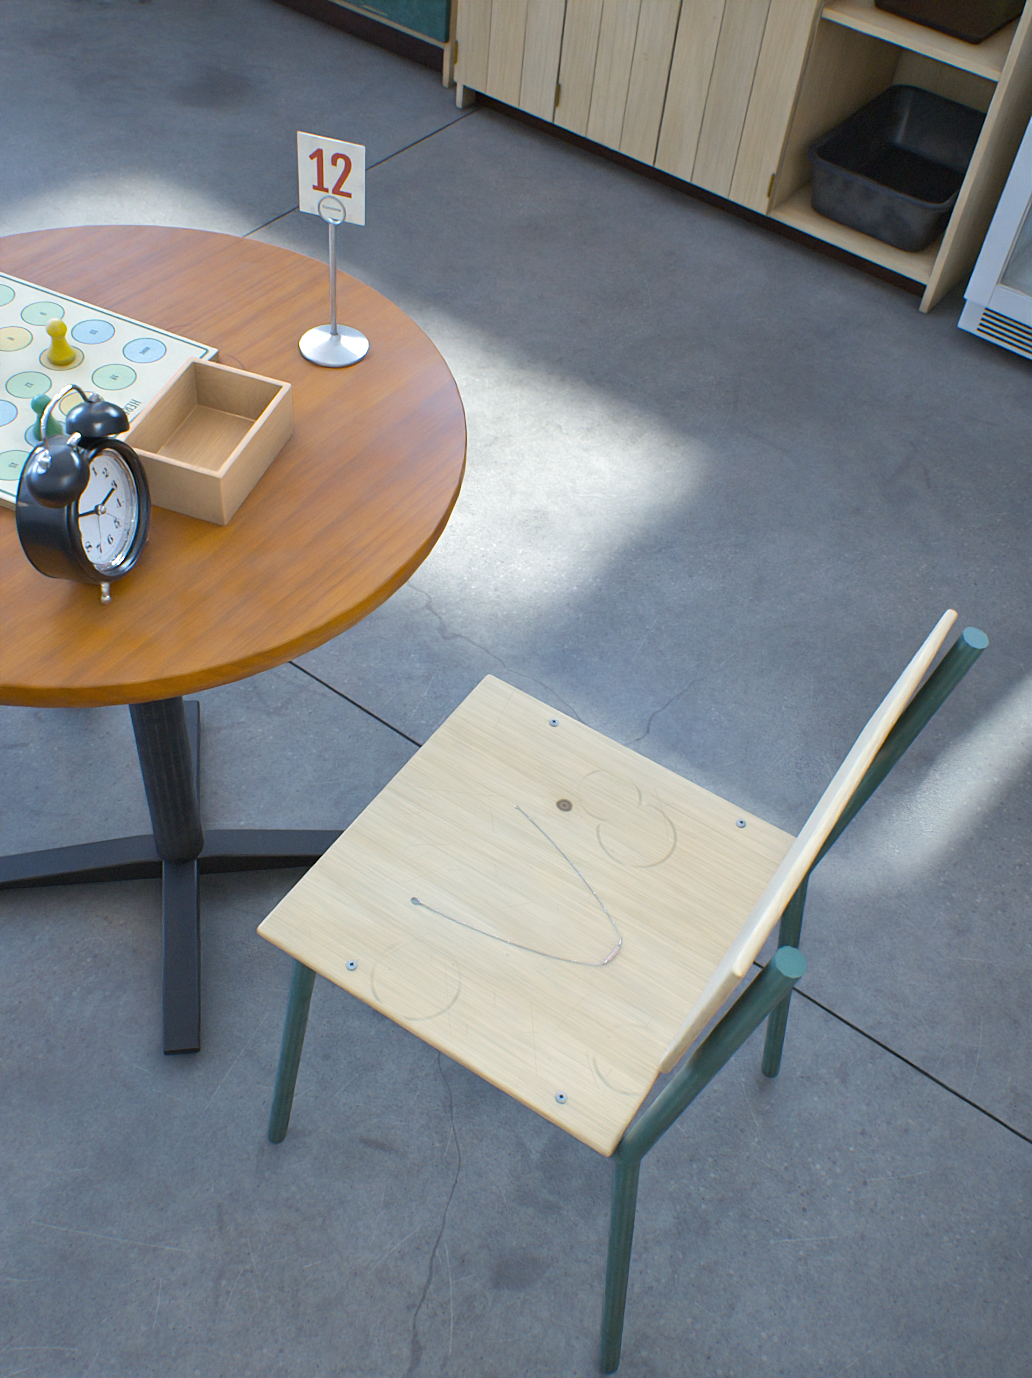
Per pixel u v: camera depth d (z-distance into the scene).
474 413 2.495
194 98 3.183
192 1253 1.484
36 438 1.201
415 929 1.261
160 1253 1.481
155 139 3.044
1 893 1.756
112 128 3.059
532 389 2.558
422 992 1.219
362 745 1.967
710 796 1.394
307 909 1.265
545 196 3.028
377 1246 1.507
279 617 1.105
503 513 2.322
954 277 2.895
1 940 1.712
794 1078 1.683
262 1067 1.632
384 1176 1.559
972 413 2.632
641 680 2.098
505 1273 1.500
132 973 1.698
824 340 2.752
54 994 1.670
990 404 2.657
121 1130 1.567
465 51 3.135
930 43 2.543
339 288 1.420
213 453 1.222
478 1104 1.625
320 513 1.191
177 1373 1.405
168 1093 1.600
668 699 2.077
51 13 3.409
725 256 2.929
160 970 1.704
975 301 2.679
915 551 2.352
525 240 2.900
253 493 1.200
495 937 1.261
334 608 1.117
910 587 2.290
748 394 2.608
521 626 2.151
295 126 3.137
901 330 2.801
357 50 3.420
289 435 1.250
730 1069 1.684
